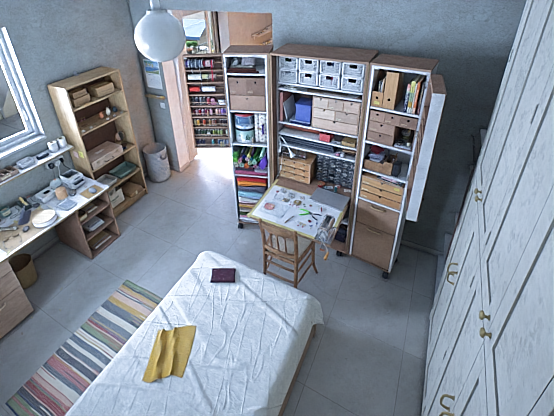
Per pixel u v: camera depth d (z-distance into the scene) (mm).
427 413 2040
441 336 2177
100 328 2973
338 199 3175
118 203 4338
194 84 3280
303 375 2560
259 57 3275
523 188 1191
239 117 3335
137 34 1600
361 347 2717
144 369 2212
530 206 1085
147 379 2156
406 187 2766
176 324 2474
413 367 2567
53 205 3400
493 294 1274
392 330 2824
